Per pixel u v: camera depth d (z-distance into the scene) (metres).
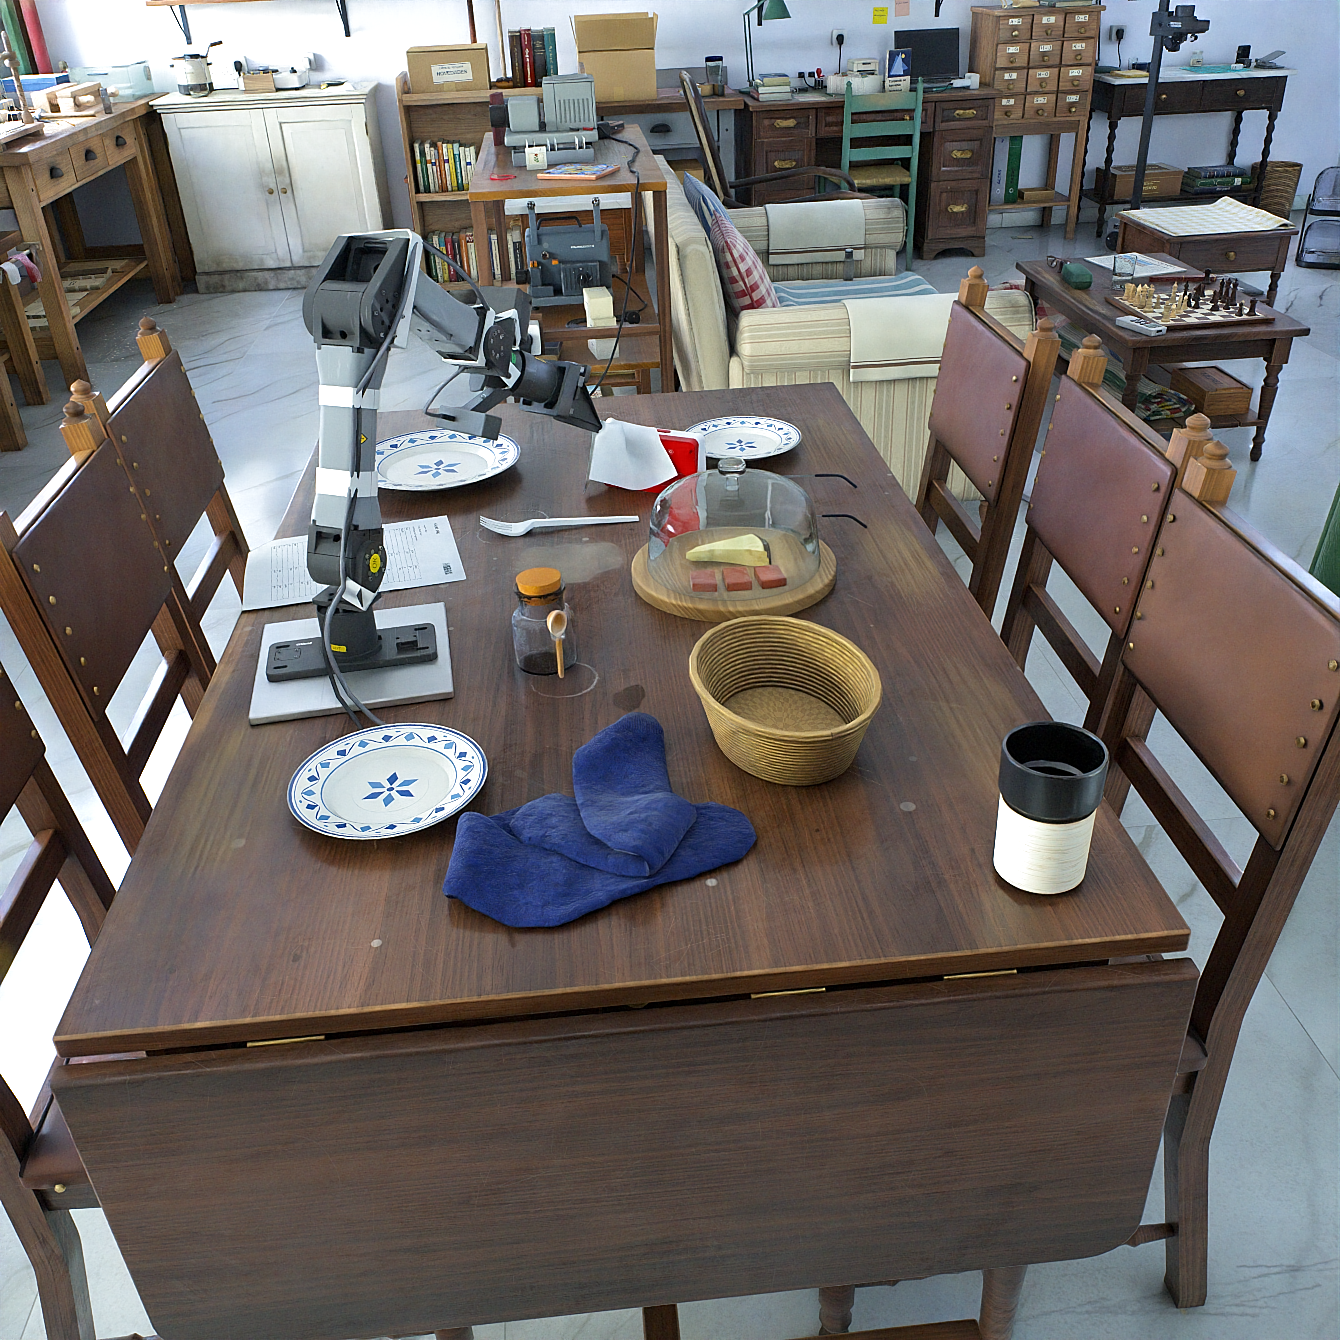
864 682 1.237
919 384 3.154
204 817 1.189
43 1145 1.227
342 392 1.316
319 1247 1.067
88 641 1.447
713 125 5.935
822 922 1.031
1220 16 6.419
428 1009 0.973
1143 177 6.053
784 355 3.059
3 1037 1.983
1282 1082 1.811
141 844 1.157
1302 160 6.824
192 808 1.203
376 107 6.254
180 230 6.366
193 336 5.549
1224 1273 1.562
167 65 6.097
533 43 5.293
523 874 1.073
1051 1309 1.530
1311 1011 1.925
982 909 1.037
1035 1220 1.140
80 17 5.962
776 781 1.191
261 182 6.001
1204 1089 1.321
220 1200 1.026
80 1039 0.956
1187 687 1.314
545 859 1.089
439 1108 0.995
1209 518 1.286
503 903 1.047
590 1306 1.144
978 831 1.126
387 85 6.229
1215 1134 1.739
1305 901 2.137
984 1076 1.035
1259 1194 1.656
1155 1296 1.540
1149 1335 1.498
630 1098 1.009
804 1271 1.147
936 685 1.343
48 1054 1.949
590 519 1.736
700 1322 1.533
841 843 1.119
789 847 1.117
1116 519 1.527
